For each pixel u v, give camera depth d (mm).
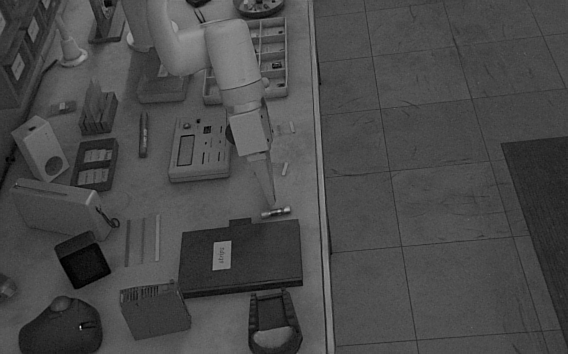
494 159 2462
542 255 2158
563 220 2239
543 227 2229
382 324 2063
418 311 2079
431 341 2006
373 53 2972
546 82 2705
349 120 2699
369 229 2316
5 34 1228
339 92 2823
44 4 1397
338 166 2535
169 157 1465
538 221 2249
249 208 1337
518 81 2730
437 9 3132
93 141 1499
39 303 1244
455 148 2523
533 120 2571
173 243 1300
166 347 1148
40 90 1685
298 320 1151
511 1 3099
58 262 1304
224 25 1189
